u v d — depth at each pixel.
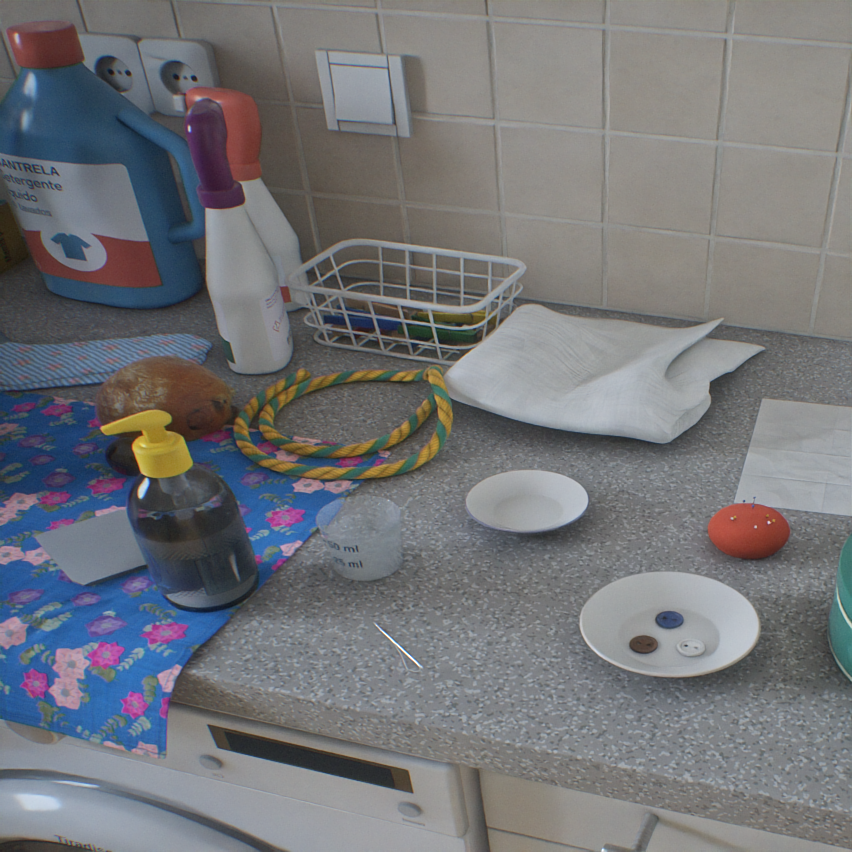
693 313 1.099
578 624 0.733
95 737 0.707
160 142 0.984
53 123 0.970
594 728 0.658
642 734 0.655
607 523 0.825
